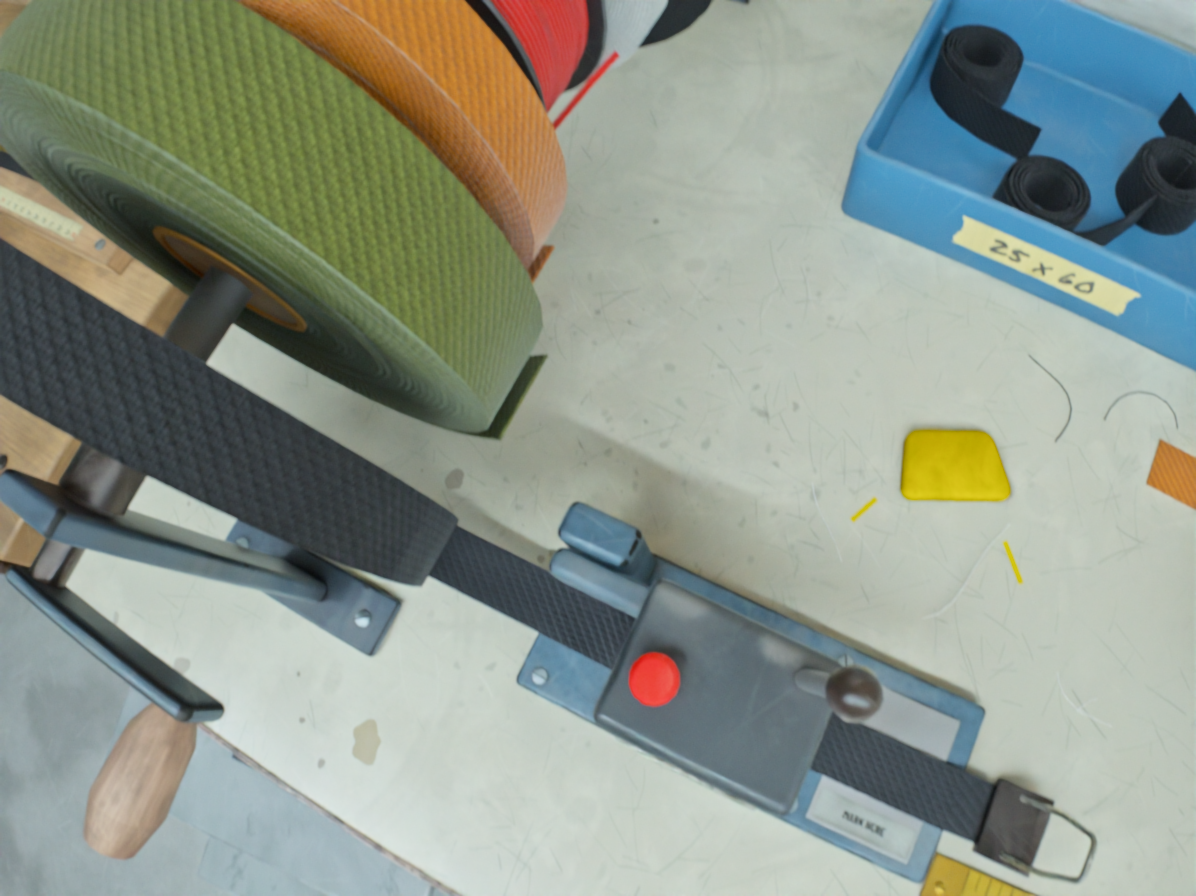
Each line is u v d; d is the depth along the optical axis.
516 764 0.289
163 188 0.152
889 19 0.409
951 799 0.263
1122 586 0.296
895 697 0.278
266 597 0.319
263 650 0.311
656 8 0.266
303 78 0.140
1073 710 0.281
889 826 0.263
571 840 0.278
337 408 0.348
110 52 0.126
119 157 0.146
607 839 0.278
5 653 1.210
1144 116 0.372
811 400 0.333
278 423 0.139
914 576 0.304
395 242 0.158
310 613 0.309
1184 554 0.298
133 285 0.384
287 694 0.304
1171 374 0.325
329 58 0.184
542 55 0.231
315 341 0.243
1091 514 0.307
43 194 0.398
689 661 0.195
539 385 0.345
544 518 0.323
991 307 0.343
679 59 0.407
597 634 0.293
